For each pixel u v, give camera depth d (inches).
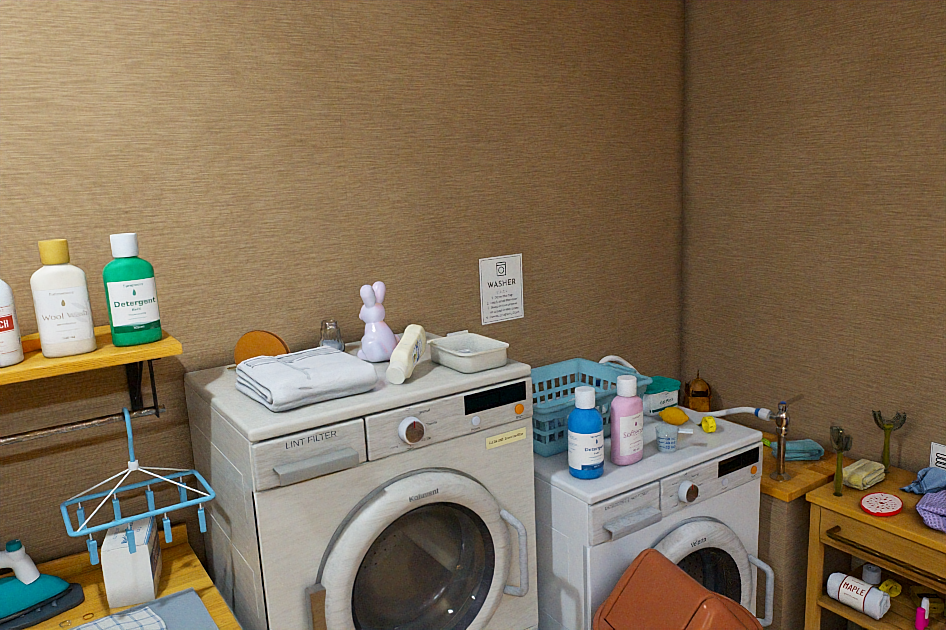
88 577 63.74
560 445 73.04
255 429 51.61
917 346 77.33
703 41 93.40
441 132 78.35
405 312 79.14
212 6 64.30
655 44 93.10
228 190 67.29
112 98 61.15
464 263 82.32
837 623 87.53
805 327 87.64
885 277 79.00
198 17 63.82
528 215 86.17
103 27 60.06
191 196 65.63
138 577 59.06
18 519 61.89
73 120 59.86
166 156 64.04
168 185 64.47
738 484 75.23
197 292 67.11
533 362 89.81
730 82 91.07
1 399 59.96
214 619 56.95
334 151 72.22
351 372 57.50
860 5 76.92
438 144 78.36
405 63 74.95
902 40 74.08
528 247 86.85
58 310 52.04
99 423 55.10
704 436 75.85
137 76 61.92
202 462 65.18
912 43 73.35
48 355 52.44
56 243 51.55
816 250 85.04
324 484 55.12
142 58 61.93
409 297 79.14
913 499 73.19
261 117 67.95
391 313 78.24
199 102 64.86
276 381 54.67
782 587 80.01
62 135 59.60
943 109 71.95
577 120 88.08
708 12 92.16
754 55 87.83
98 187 61.54
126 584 58.89
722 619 54.94
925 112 73.32
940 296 74.73
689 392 96.82
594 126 89.64
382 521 56.14
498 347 63.37
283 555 54.15
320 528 55.47
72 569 63.87
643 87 93.05
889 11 74.68
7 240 58.60
